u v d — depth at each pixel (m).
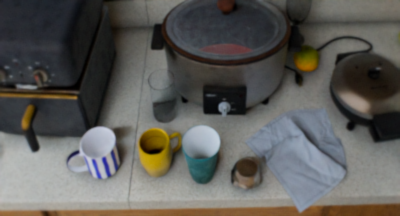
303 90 1.254
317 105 1.216
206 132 1.037
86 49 1.071
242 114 1.156
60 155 1.133
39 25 0.986
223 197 1.042
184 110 1.219
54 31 0.970
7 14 1.016
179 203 1.050
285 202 1.050
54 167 1.110
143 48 1.388
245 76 1.085
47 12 1.015
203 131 1.037
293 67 1.314
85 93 1.074
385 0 1.381
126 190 1.062
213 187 1.060
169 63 1.163
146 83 1.289
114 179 1.082
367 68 1.153
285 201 1.046
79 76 1.035
